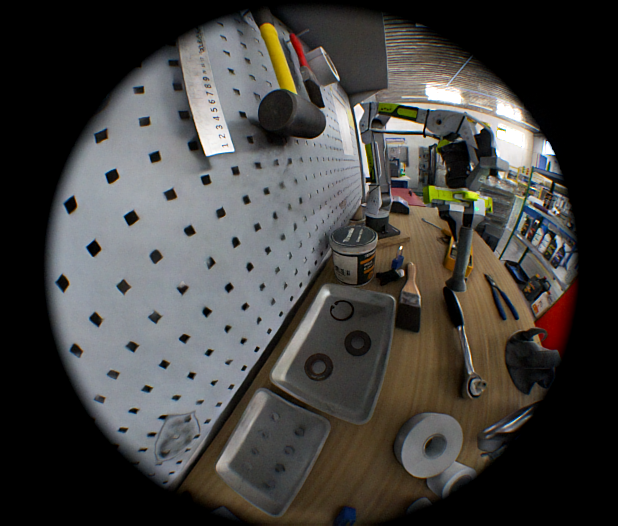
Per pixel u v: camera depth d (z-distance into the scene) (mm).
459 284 189
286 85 82
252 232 160
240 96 79
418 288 288
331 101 270
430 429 65
